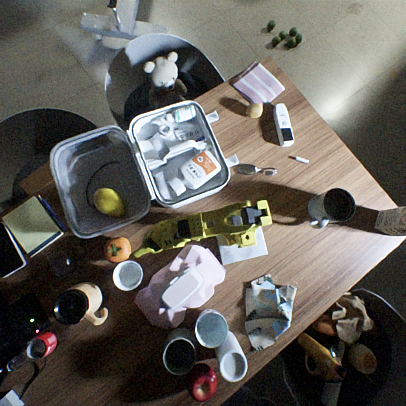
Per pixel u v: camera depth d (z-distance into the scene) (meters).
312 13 1.806
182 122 0.677
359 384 0.829
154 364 0.579
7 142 0.821
